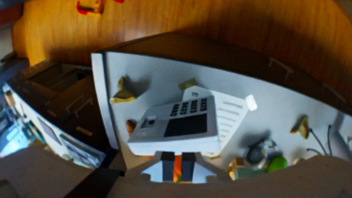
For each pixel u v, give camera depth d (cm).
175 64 24.7
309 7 53.1
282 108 23.8
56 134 51.2
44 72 102.9
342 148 14.1
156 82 27.4
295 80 32.9
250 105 25.3
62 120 52.5
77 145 44.8
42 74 100.4
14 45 154.1
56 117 52.9
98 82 29.3
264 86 22.7
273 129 27.0
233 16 83.2
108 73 28.8
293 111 23.3
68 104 63.9
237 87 24.2
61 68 129.4
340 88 70.2
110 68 28.0
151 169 6.8
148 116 27.1
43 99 62.1
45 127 51.0
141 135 22.2
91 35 113.5
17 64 129.2
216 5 82.0
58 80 102.8
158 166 7.4
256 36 85.9
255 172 30.4
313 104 20.8
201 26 93.1
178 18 93.4
